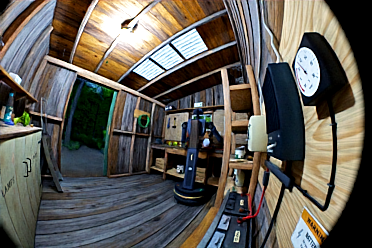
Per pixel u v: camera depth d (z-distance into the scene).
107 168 1.966
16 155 0.217
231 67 1.873
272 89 0.189
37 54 0.654
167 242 0.591
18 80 0.331
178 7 0.893
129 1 0.750
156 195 1.572
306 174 0.087
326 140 0.050
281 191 0.164
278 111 0.173
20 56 0.339
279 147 0.161
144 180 2.194
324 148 0.053
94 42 1.208
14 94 0.400
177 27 1.199
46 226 0.273
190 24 1.142
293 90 0.143
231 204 0.449
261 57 0.430
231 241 0.195
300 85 0.097
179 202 1.390
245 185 1.000
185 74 2.291
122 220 0.812
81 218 0.609
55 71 1.157
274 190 0.229
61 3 0.423
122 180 1.959
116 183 1.749
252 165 0.677
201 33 1.280
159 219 0.946
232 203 0.458
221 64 1.927
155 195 1.568
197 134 1.549
